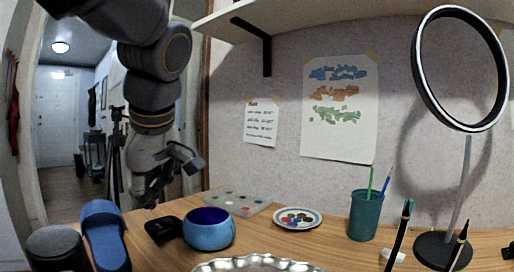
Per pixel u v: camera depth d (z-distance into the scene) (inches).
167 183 11.61
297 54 22.15
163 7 5.53
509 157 7.45
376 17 16.21
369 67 17.29
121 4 3.96
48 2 2.64
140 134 8.56
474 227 9.49
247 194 25.03
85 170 107.21
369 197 15.20
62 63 115.27
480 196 9.64
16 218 23.09
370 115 17.45
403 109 15.45
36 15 33.90
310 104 21.42
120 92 46.83
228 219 14.17
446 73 12.35
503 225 6.65
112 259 8.97
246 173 27.21
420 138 14.42
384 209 16.40
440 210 12.56
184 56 7.67
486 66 9.14
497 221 7.44
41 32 37.36
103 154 112.16
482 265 4.69
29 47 34.90
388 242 12.38
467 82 10.91
